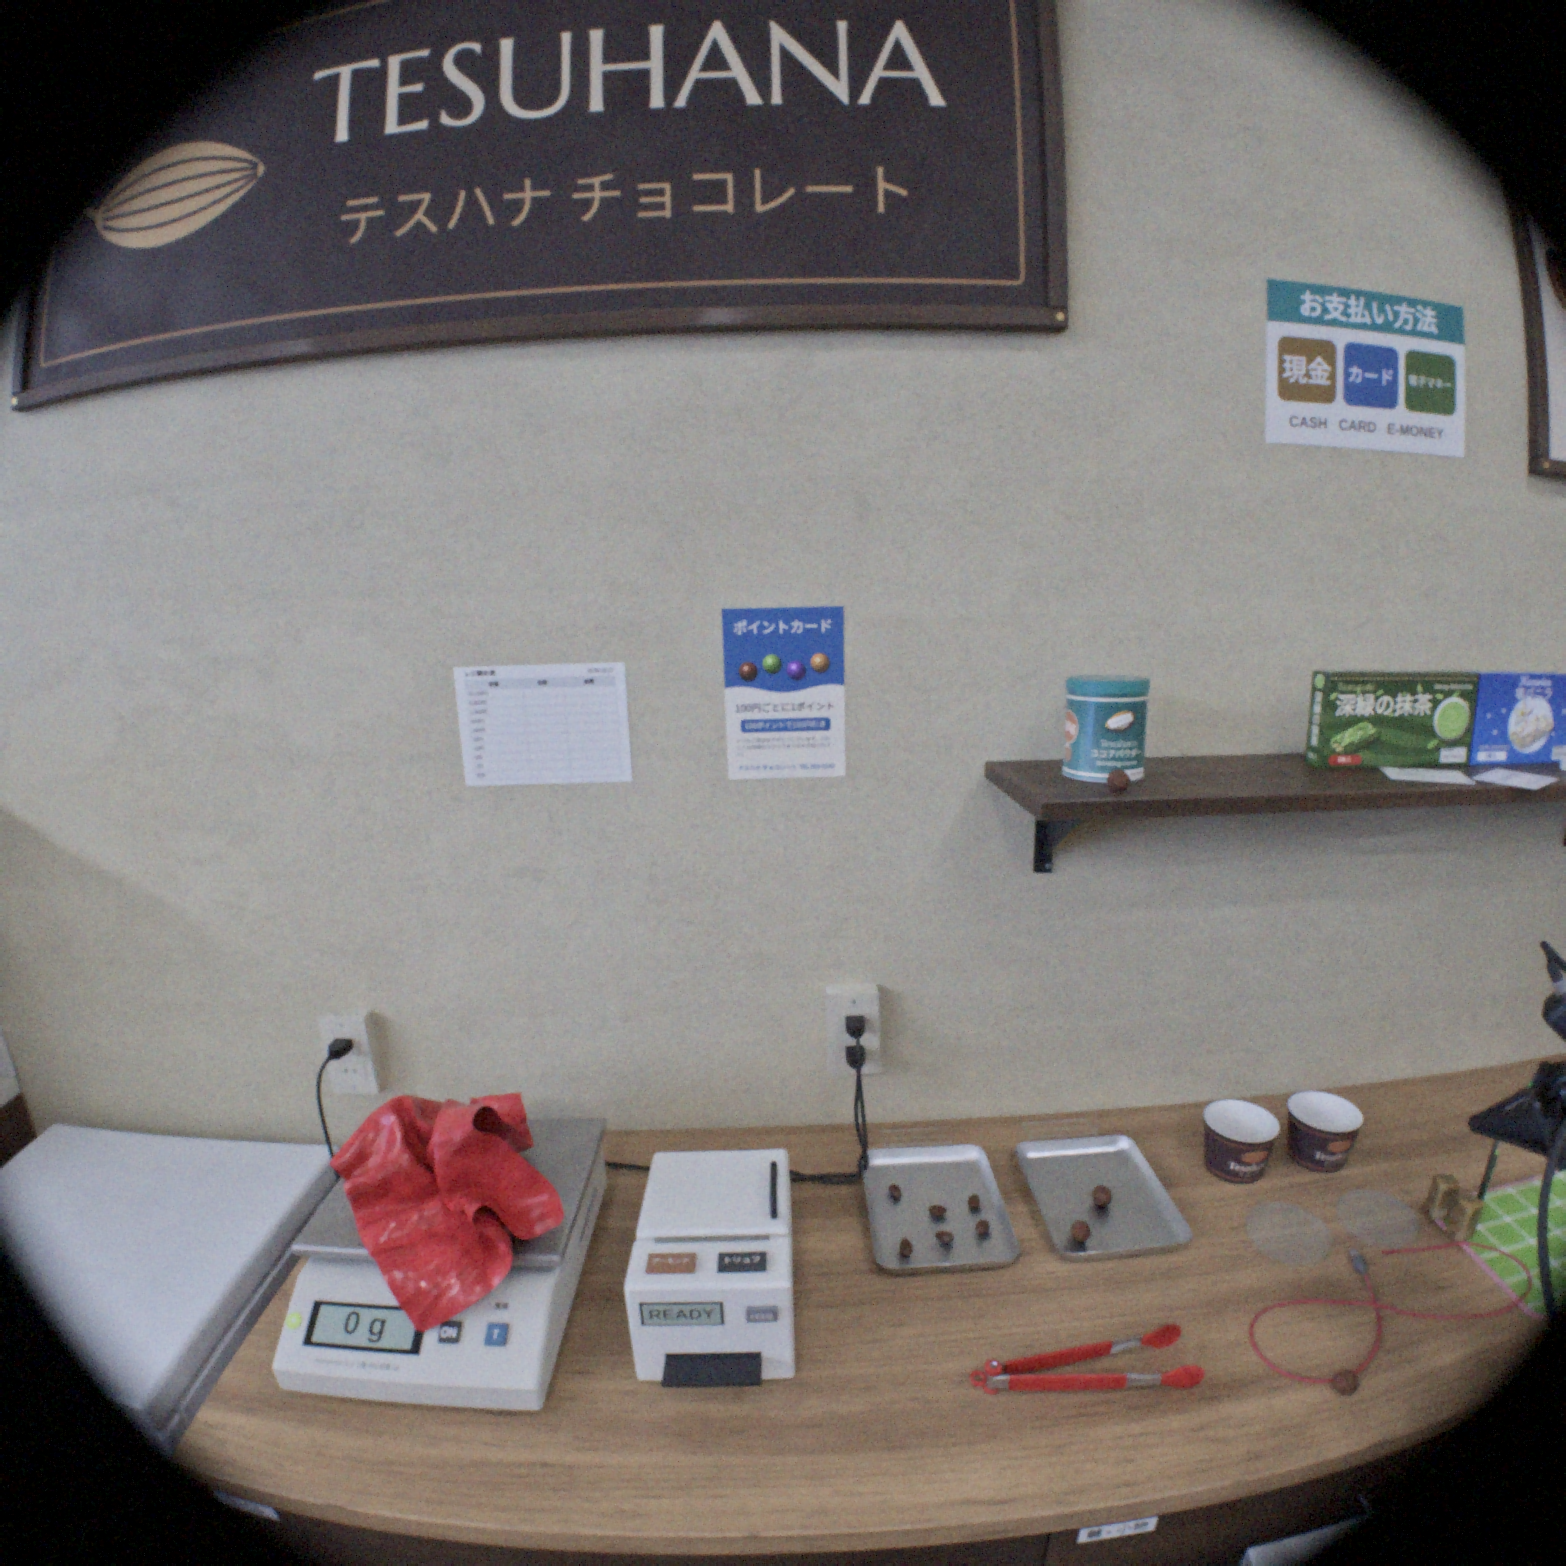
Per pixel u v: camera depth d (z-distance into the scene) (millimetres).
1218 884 1051
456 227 844
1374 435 931
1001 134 839
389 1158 780
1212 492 944
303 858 1009
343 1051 1014
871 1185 974
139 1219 870
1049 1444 630
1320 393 920
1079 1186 958
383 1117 818
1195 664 988
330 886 1017
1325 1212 875
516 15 791
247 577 932
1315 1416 618
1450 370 914
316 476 910
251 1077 1074
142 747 971
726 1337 693
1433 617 983
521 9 790
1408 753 909
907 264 869
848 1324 772
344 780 989
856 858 1029
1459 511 954
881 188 850
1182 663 987
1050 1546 589
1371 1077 1126
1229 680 993
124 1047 1061
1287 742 1013
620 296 868
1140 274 888
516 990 1054
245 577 932
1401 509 952
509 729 981
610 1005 1062
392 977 1046
